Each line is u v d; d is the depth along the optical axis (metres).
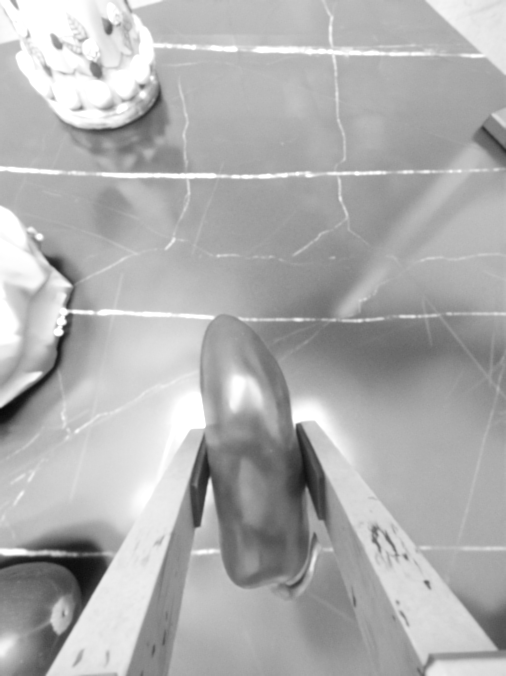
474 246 0.215
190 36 0.284
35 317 0.171
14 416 0.176
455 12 0.613
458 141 0.246
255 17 0.294
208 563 0.154
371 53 0.279
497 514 0.162
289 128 0.249
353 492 0.063
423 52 0.280
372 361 0.188
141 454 0.170
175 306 0.198
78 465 0.168
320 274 0.207
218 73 0.269
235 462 0.076
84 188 0.228
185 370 0.185
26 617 0.112
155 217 0.220
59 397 0.179
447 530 0.160
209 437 0.081
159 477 0.166
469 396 0.182
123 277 0.205
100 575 0.152
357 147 0.243
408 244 0.215
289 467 0.078
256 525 0.077
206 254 0.211
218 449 0.078
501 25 0.694
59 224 0.218
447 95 0.263
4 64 0.269
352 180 0.233
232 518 0.079
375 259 0.211
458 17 0.626
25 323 0.159
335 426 0.175
